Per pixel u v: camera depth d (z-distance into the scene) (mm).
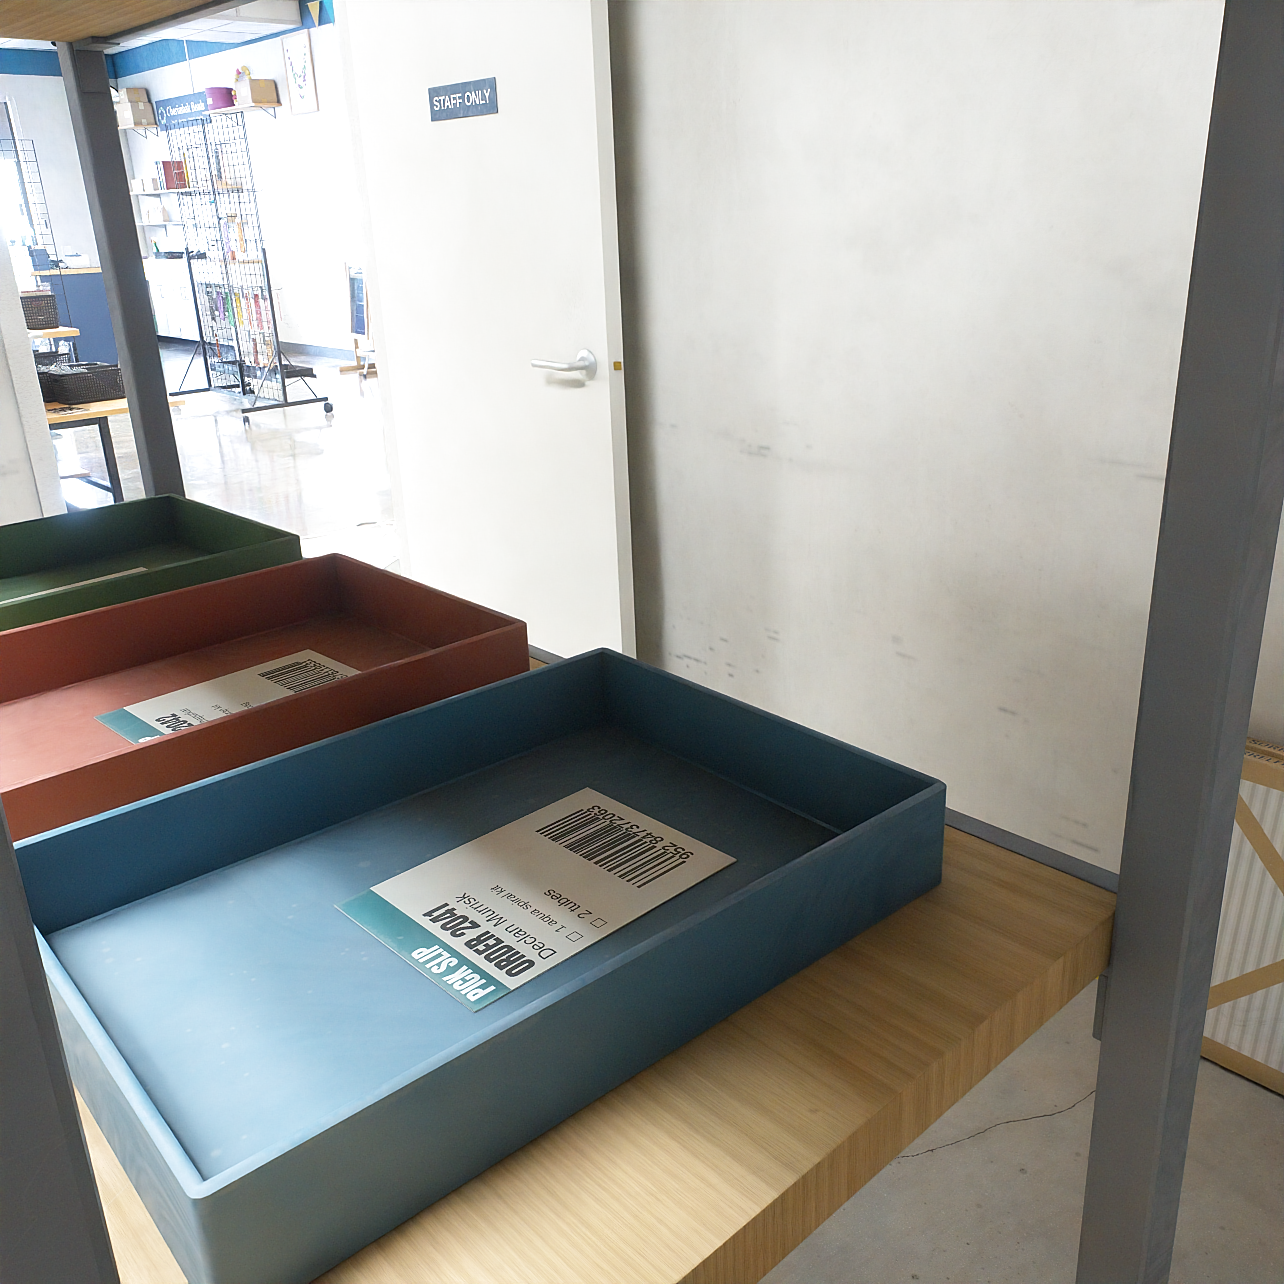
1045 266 1919
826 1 2093
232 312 8338
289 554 937
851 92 2102
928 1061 418
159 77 12569
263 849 562
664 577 2825
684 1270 341
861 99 2091
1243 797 1802
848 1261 1559
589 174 2382
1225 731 446
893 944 482
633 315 2667
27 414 2592
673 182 2472
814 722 2579
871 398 2241
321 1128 331
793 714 2621
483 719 629
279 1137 390
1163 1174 519
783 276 2321
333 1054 427
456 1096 361
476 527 3037
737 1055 424
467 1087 363
